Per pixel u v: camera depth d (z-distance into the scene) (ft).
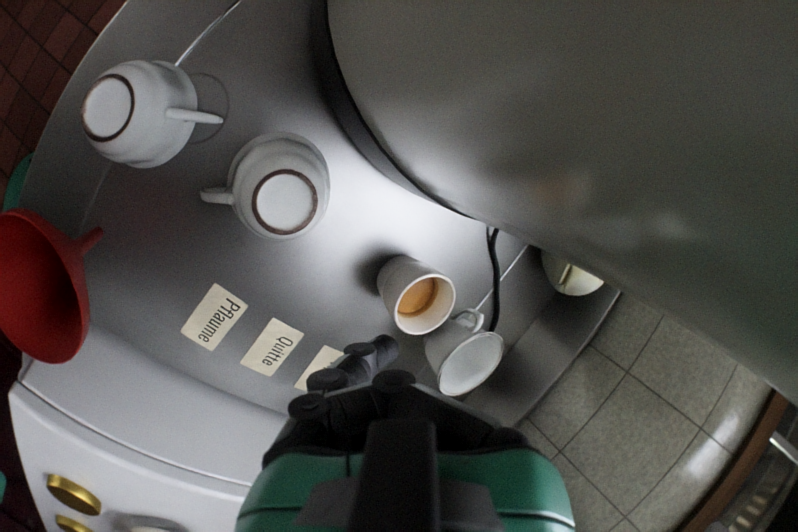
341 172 0.851
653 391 0.919
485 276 1.239
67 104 0.431
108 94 0.356
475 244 1.151
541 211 0.329
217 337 0.873
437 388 1.410
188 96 0.577
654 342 1.030
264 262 0.857
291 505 0.167
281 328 0.955
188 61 0.564
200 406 0.838
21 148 1.415
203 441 0.722
